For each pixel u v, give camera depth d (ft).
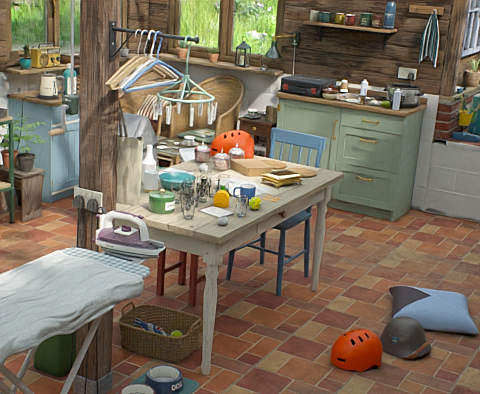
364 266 18.993
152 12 26.192
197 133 24.376
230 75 25.076
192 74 25.993
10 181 19.834
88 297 9.027
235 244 13.727
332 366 14.361
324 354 14.767
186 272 17.920
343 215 22.520
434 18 21.925
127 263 10.097
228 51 25.384
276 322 15.861
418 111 22.134
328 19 23.047
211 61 25.089
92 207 11.884
